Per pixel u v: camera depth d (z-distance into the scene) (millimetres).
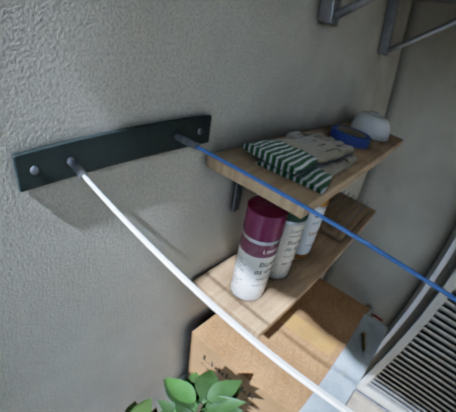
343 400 720
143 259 433
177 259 498
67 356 391
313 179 385
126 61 273
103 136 287
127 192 356
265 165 406
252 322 482
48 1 185
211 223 524
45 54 208
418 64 987
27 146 235
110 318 434
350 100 765
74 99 252
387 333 1321
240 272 498
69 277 339
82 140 270
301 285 574
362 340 934
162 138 347
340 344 616
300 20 442
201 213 489
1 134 210
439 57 912
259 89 452
